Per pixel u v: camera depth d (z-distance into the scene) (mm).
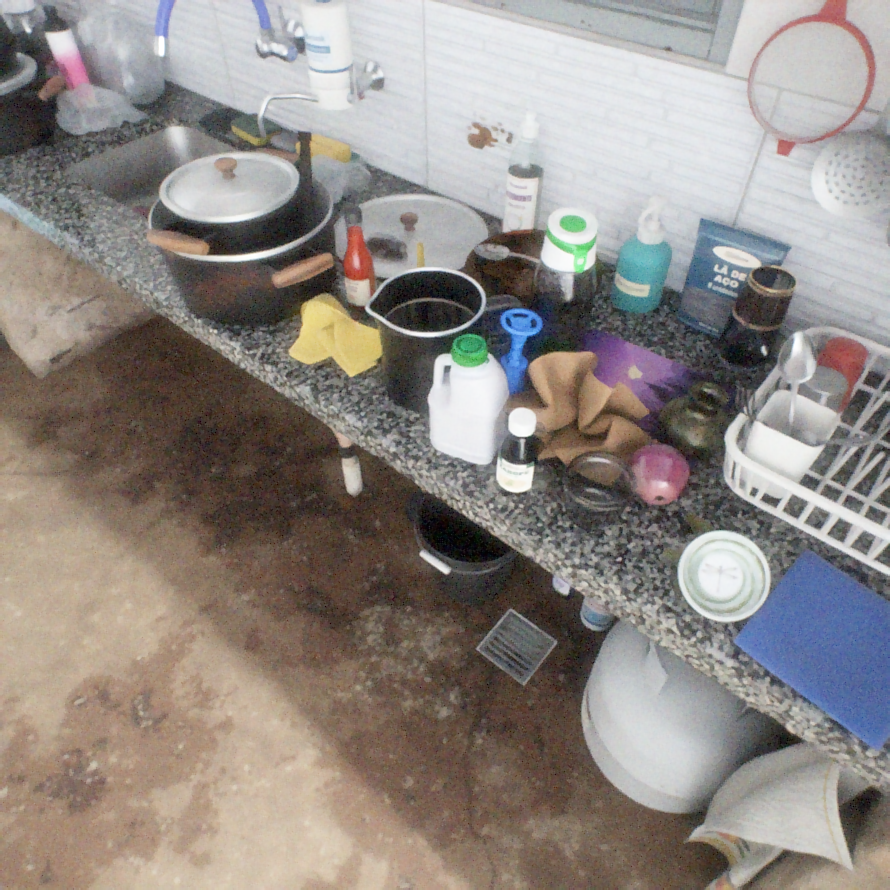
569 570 799
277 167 1075
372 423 932
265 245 1027
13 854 1436
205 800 1501
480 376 787
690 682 1260
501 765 1546
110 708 1637
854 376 875
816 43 762
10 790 1518
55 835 1458
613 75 986
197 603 1822
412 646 1738
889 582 765
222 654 1726
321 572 1884
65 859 1429
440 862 1420
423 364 873
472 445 855
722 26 885
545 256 838
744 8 841
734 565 749
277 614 1800
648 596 754
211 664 1709
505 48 1069
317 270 979
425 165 1328
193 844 1445
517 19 1043
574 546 798
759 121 857
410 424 931
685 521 821
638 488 805
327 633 1763
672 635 740
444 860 1423
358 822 1471
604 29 984
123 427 2256
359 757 1559
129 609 1812
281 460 2157
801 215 931
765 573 732
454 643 1743
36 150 1482
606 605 791
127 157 1572
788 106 805
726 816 1086
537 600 1823
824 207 869
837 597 742
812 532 789
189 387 2383
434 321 993
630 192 1077
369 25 1215
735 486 826
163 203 1083
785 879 1016
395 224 1243
